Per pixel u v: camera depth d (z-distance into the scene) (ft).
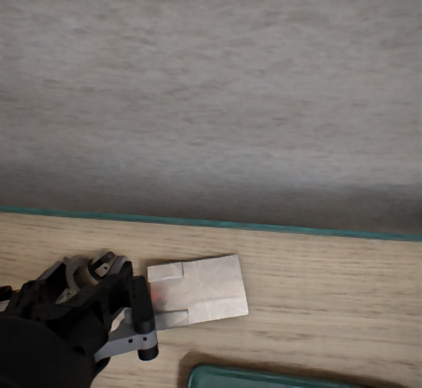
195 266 0.938
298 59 0.582
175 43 0.567
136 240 1.005
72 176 1.249
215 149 0.941
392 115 0.721
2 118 0.861
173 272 0.894
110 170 1.161
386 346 0.900
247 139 0.871
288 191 1.232
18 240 1.004
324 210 1.427
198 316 0.891
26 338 0.457
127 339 0.584
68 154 1.054
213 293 0.912
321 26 0.511
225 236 1.009
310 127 0.793
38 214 1.024
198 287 0.918
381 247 0.998
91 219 1.028
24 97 0.759
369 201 1.273
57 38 0.575
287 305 0.939
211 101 0.720
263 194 1.286
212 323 0.922
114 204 1.586
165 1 0.489
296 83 0.644
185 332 0.913
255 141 0.879
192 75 0.643
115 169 1.148
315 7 0.479
